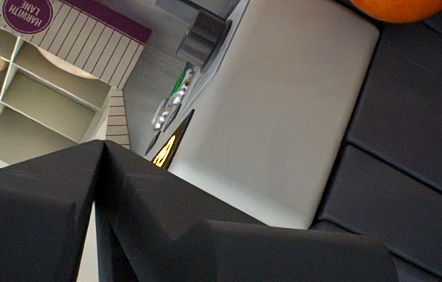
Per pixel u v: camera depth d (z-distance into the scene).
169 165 0.550
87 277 0.965
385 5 0.538
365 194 0.544
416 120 0.573
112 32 0.814
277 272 0.090
